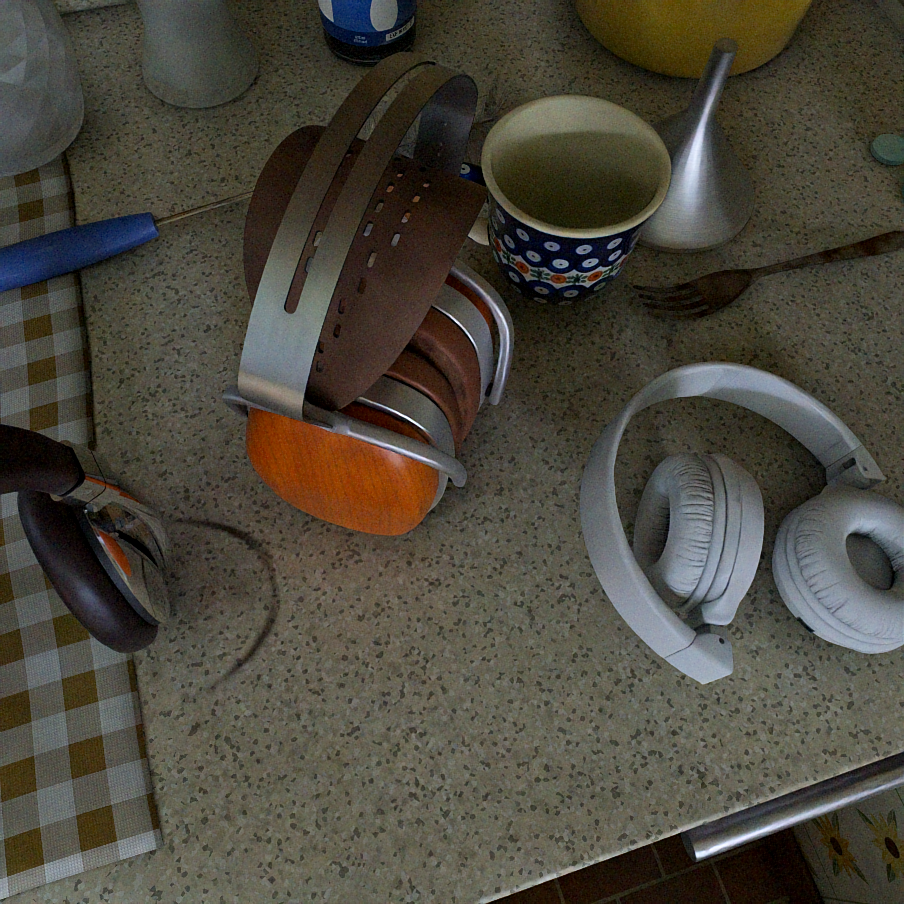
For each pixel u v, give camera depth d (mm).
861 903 973
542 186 457
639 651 382
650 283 478
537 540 405
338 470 322
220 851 340
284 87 542
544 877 339
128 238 457
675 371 389
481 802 351
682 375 392
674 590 341
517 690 373
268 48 558
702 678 339
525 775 357
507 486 418
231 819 346
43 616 380
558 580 396
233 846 341
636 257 487
